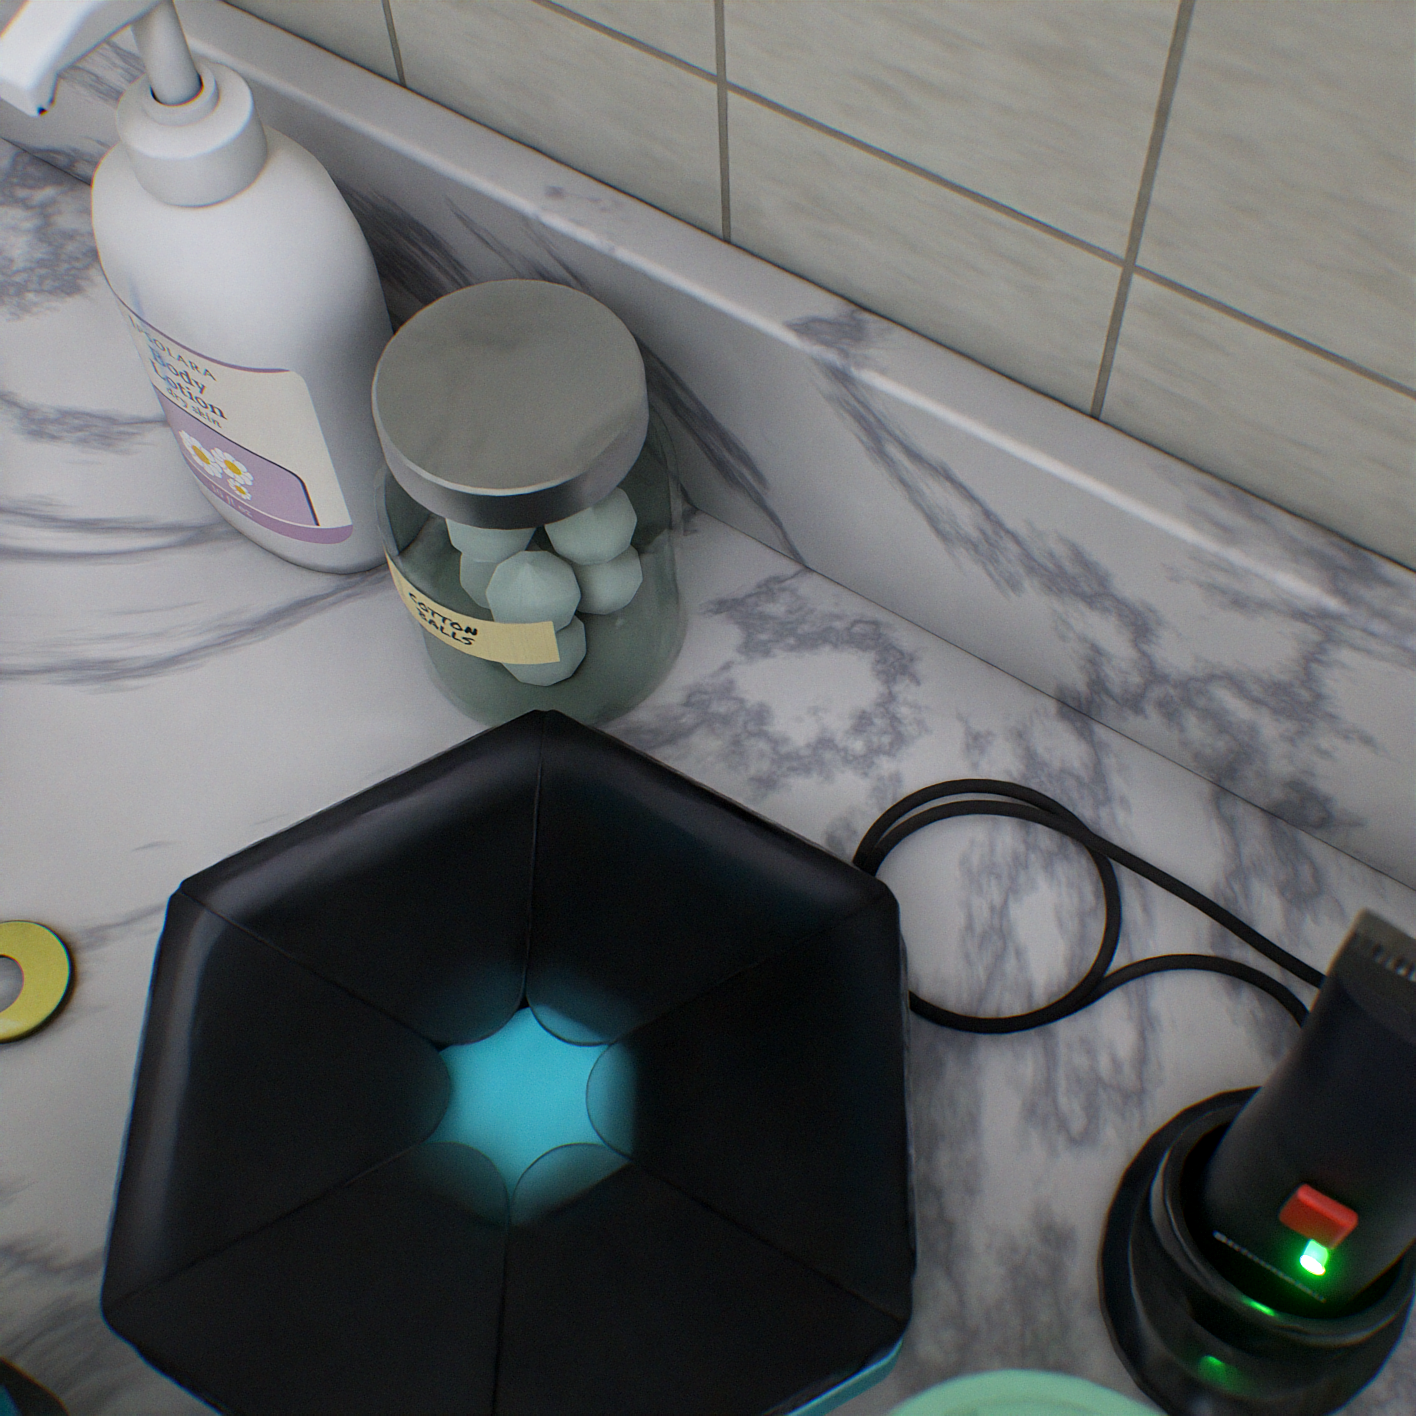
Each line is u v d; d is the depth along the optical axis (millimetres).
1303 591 449
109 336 629
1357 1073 338
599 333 481
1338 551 453
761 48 446
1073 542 486
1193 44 375
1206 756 525
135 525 591
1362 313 402
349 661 565
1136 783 537
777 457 537
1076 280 444
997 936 515
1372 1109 341
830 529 549
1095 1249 474
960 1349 463
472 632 502
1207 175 398
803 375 499
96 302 637
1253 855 525
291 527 556
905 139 442
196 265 474
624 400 470
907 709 551
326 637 569
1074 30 389
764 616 568
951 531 514
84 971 519
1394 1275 434
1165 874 513
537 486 458
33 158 670
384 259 581
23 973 513
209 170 461
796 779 541
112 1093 502
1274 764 509
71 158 653
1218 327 429
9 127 662
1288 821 526
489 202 524
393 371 477
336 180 562
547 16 483
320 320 488
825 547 558
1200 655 491
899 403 484
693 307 505
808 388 503
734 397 526
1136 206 416
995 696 552
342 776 546
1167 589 478
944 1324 466
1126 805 533
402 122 533
